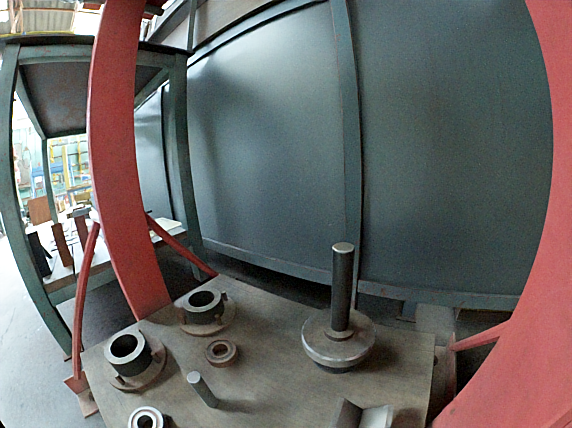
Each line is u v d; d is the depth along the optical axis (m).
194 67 0.630
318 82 0.429
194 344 0.276
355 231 0.458
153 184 0.999
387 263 0.447
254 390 0.204
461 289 0.361
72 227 0.717
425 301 0.402
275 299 0.405
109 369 0.173
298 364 0.248
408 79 0.332
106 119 0.247
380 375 0.212
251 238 0.657
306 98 0.454
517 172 0.256
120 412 0.120
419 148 0.359
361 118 0.404
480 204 0.314
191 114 0.687
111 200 0.277
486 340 0.173
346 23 0.343
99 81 0.217
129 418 0.111
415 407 0.150
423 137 0.349
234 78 0.546
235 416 0.163
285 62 0.454
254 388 0.207
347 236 0.471
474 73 0.257
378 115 0.384
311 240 0.541
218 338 0.296
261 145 0.552
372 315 0.521
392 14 0.298
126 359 0.179
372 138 0.404
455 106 0.299
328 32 0.380
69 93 0.450
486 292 0.327
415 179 0.378
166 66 0.524
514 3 0.135
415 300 0.415
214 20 0.499
